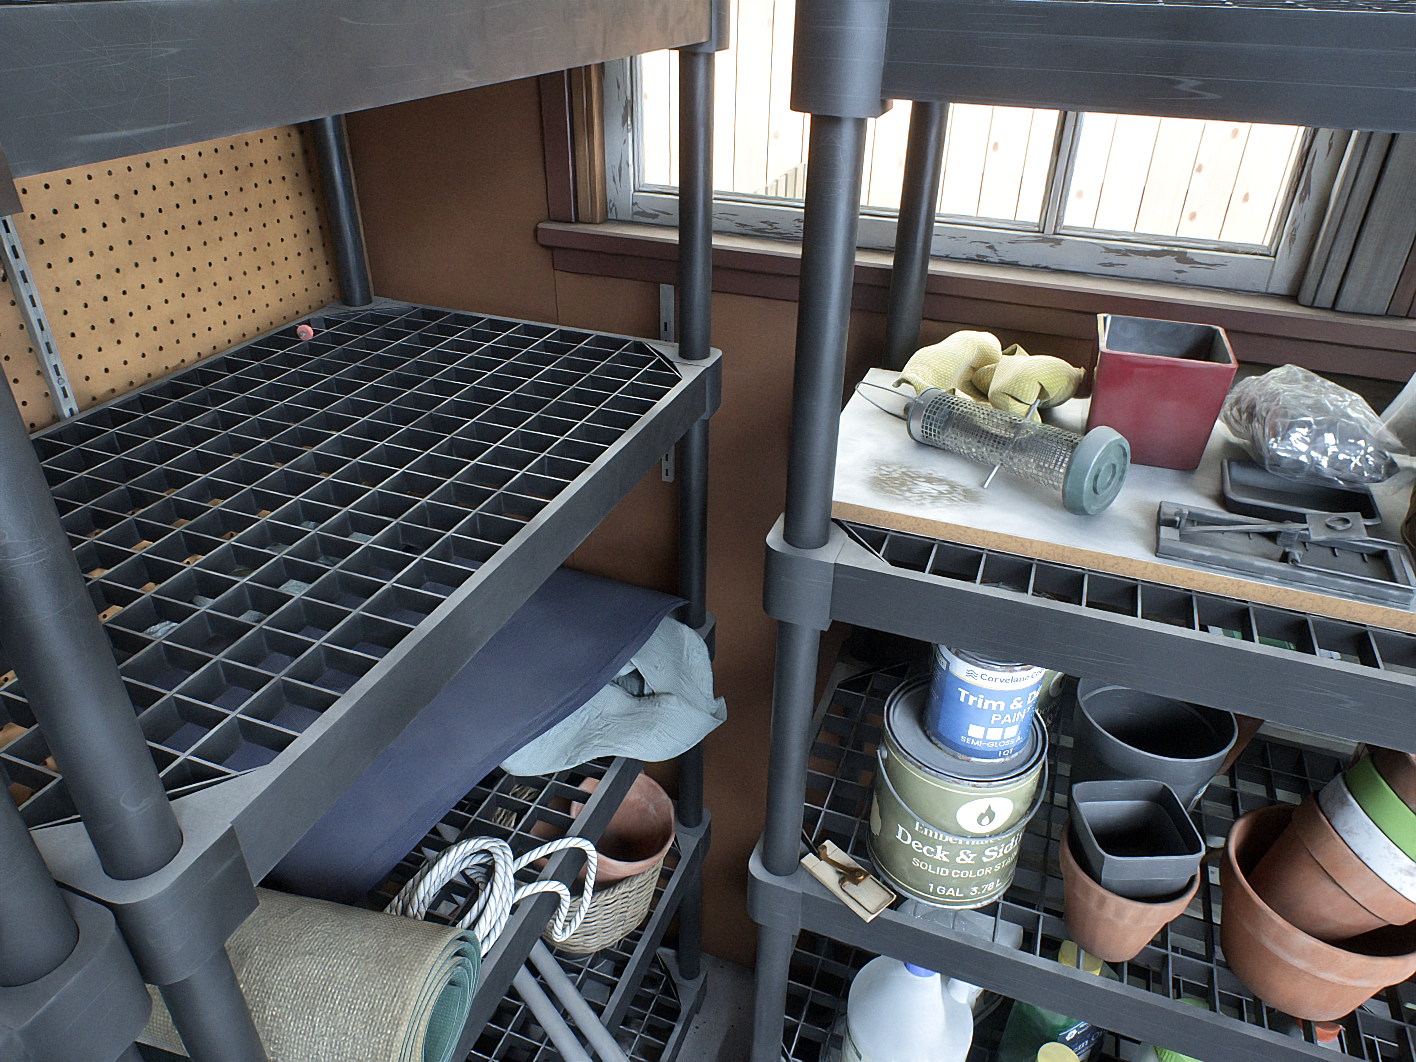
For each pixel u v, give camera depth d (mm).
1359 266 1018
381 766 1082
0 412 411
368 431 1072
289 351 1243
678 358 1234
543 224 1315
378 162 1392
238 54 476
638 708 1264
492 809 1170
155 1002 833
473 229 1389
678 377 1189
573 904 1337
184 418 1107
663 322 1338
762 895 1073
